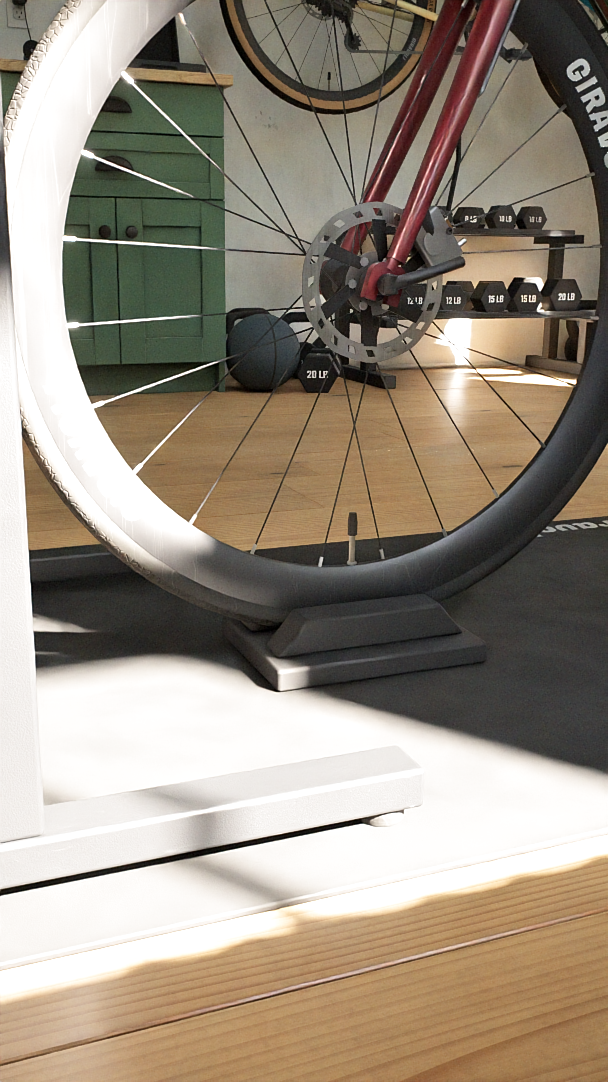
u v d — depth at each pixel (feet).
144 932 2.074
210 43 10.936
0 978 1.965
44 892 2.196
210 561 3.279
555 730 2.969
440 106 12.016
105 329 9.700
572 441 3.664
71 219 9.359
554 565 4.558
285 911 2.174
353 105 10.665
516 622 3.844
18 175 2.805
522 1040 1.821
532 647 3.599
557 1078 1.737
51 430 2.999
